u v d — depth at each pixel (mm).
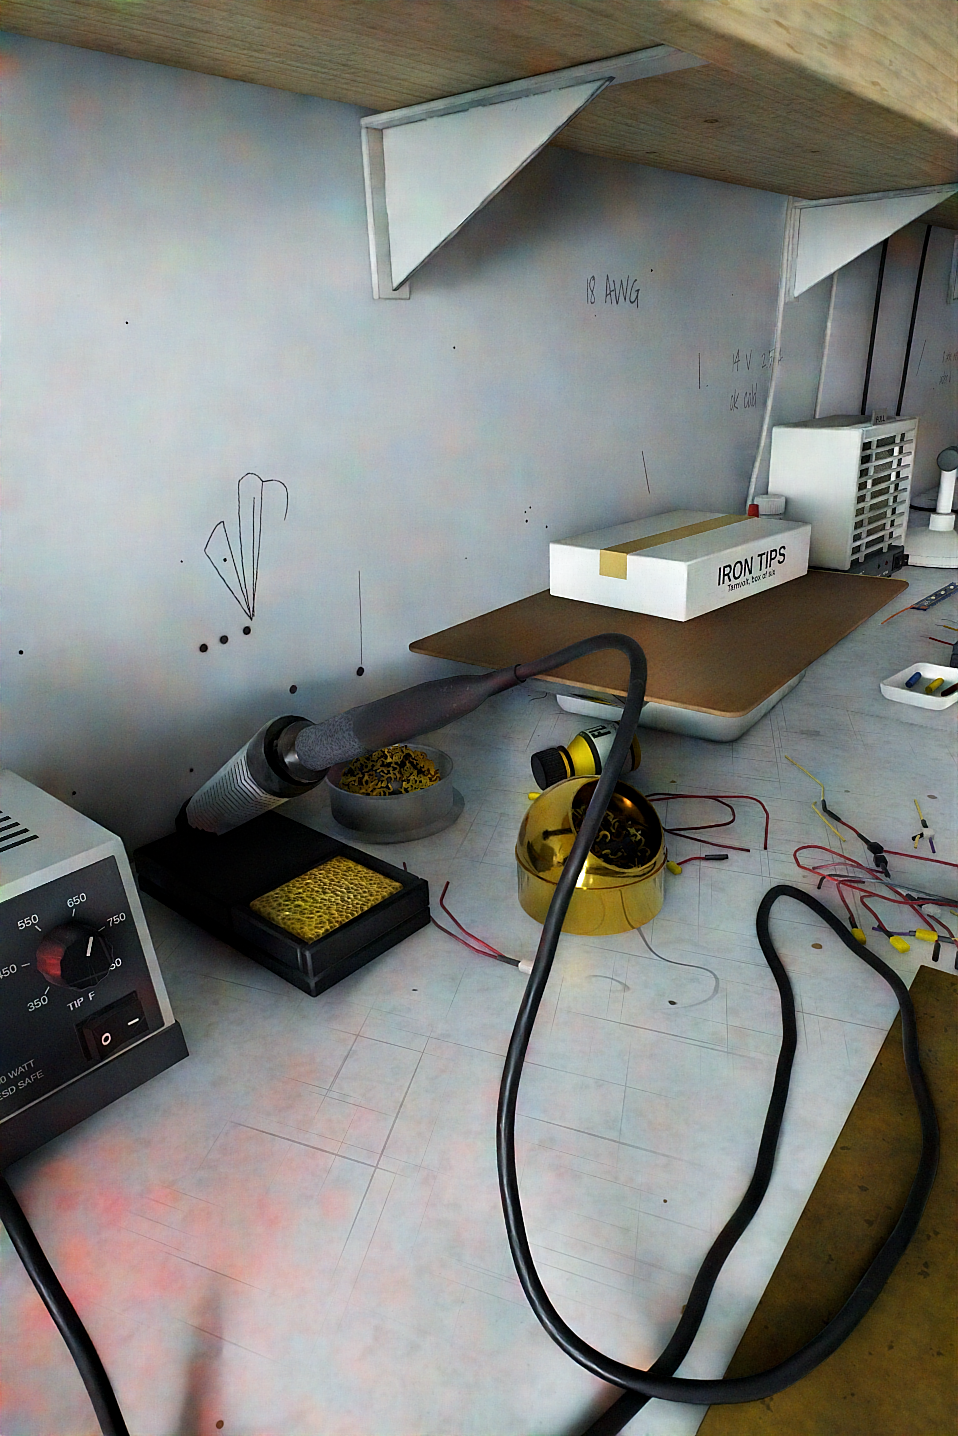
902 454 975
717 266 884
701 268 863
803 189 885
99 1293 281
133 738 505
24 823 360
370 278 567
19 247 412
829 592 692
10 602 440
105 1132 339
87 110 423
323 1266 287
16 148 403
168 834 534
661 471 880
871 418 982
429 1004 398
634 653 289
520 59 437
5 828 357
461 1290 278
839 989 397
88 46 395
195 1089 357
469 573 694
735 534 701
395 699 362
